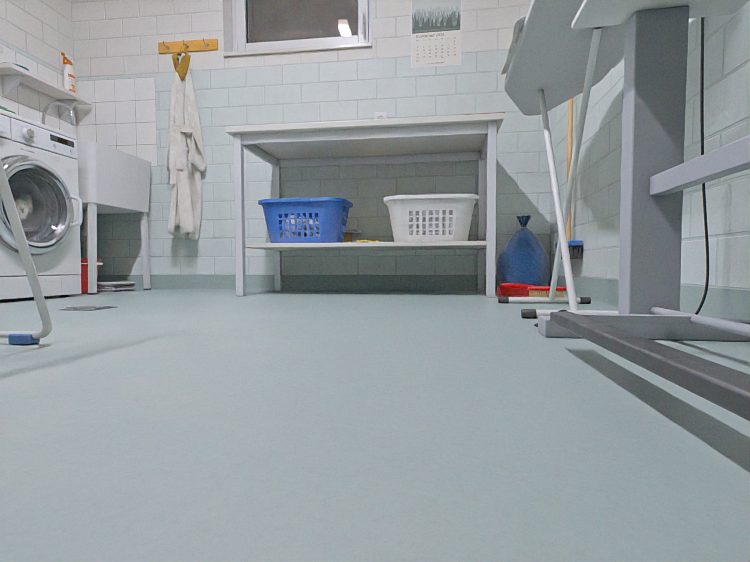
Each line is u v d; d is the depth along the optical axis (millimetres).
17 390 601
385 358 791
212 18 3125
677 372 410
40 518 295
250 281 3159
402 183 2984
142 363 761
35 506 310
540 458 380
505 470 358
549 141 1701
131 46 3216
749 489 331
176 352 857
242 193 2458
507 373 679
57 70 3145
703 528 282
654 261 983
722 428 453
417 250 2986
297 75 3056
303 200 2465
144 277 3155
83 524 288
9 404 540
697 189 1234
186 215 3021
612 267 1827
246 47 3202
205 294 2662
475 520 288
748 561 252
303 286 3106
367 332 1102
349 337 1026
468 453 390
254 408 516
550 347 894
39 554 259
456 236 2413
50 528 284
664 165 974
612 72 1844
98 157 2668
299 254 3101
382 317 1425
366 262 3037
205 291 2973
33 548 265
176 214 3062
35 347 925
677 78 964
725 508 305
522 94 1896
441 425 458
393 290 3009
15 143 2140
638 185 982
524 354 824
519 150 2872
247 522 287
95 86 3267
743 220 1047
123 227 3279
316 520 289
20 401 552
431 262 2976
